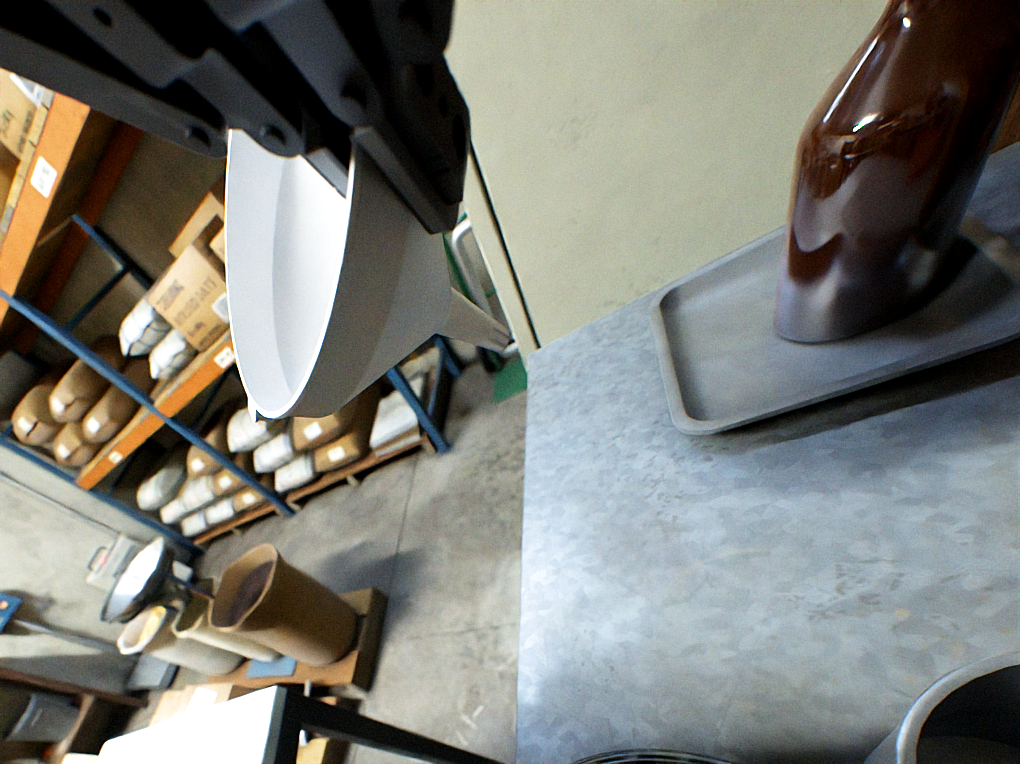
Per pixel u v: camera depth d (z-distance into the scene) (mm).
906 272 223
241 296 171
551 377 418
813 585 211
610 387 363
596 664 256
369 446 2215
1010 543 178
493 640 1306
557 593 296
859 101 185
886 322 245
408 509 1922
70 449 2405
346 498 2330
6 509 2399
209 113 80
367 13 62
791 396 243
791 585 217
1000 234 238
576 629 274
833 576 208
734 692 209
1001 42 162
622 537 287
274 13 59
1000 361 210
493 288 1872
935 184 192
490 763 834
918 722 114
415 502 1916
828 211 213
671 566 258
